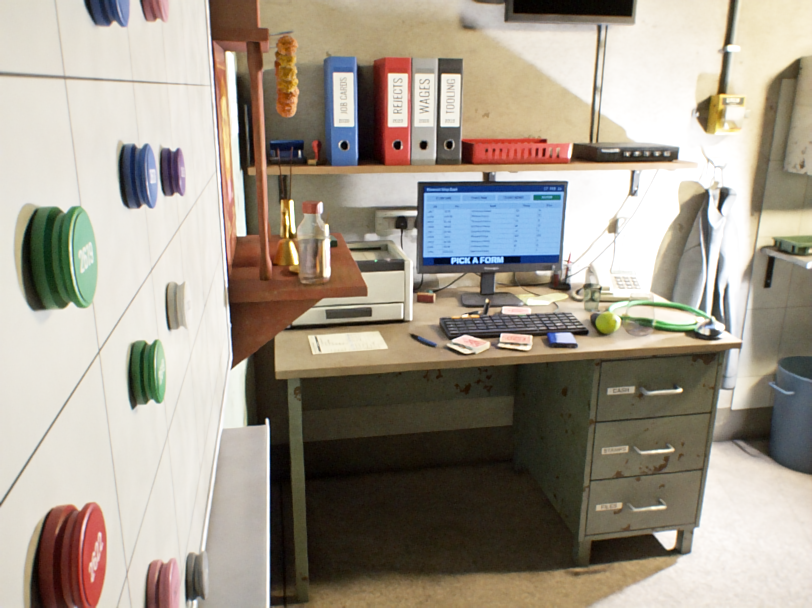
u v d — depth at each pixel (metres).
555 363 2.292
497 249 2.363
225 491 0.773
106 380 0.337
